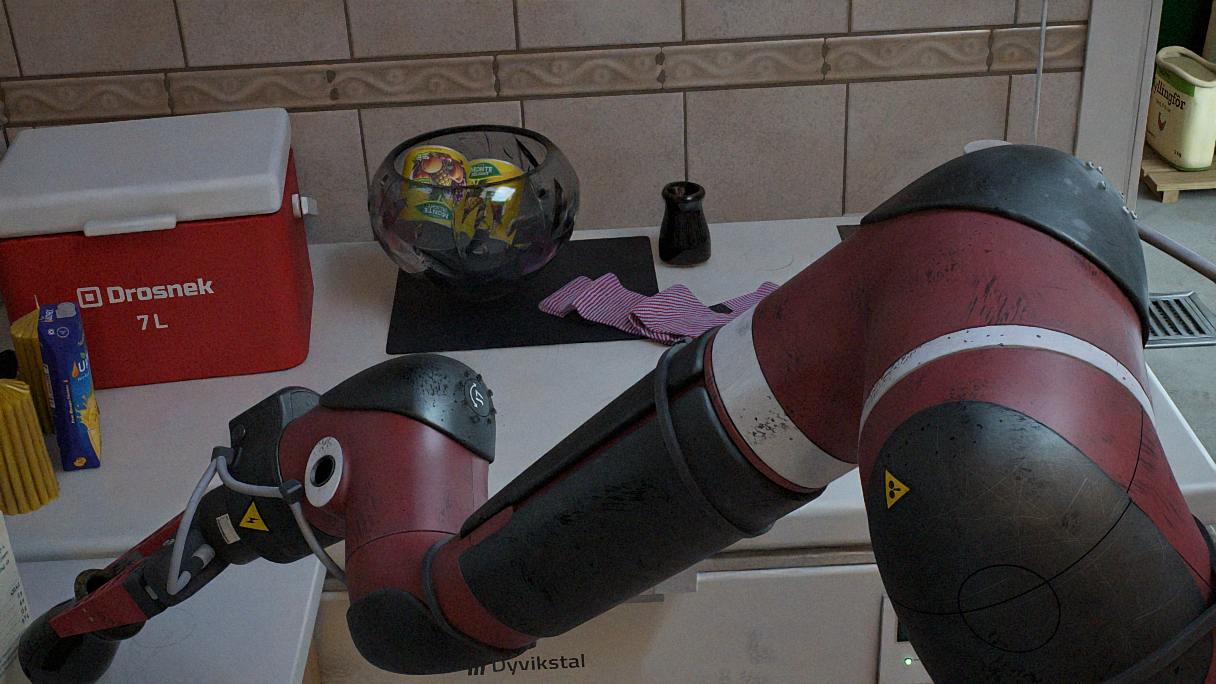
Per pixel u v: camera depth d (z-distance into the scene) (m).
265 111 1.683
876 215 0.634
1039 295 0.531
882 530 0.506
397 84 1.909
